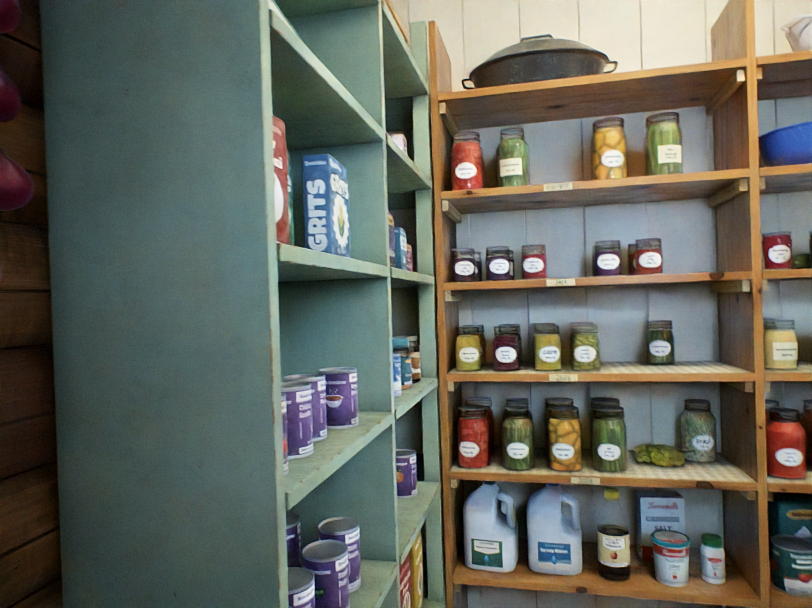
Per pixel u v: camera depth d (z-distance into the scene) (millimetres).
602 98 1639
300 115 960
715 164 1715
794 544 1503
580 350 1570
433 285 1626
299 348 1176
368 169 1137
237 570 651
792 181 1517
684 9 1745
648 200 1747
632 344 1794
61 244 698
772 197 1699
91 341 690
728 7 1562
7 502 654
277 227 769
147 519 676
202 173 653
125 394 680
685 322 1758
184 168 658
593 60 1588
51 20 696
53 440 714
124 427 682
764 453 1446
